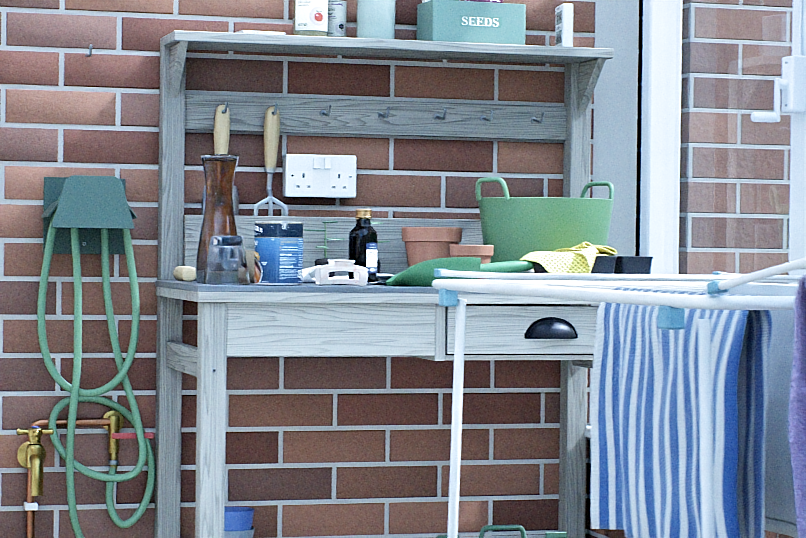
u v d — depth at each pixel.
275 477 4.162
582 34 4.337
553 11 4.313
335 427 4.200
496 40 4.129
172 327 4.051
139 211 4.079
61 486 4.044
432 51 4.073
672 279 3.068
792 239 3.690
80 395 3.981
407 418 4.237
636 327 2.792
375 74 4.208
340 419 4.198
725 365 2.515
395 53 4.124
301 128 4.141
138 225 4.079
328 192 4.144
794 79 3.633
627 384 2.804
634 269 3.865
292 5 4.159
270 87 4.149
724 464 2.515
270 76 4.149
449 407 4.261
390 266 4.156
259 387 4.151
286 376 4.166
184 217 4.050
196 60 4.106
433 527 4.255
